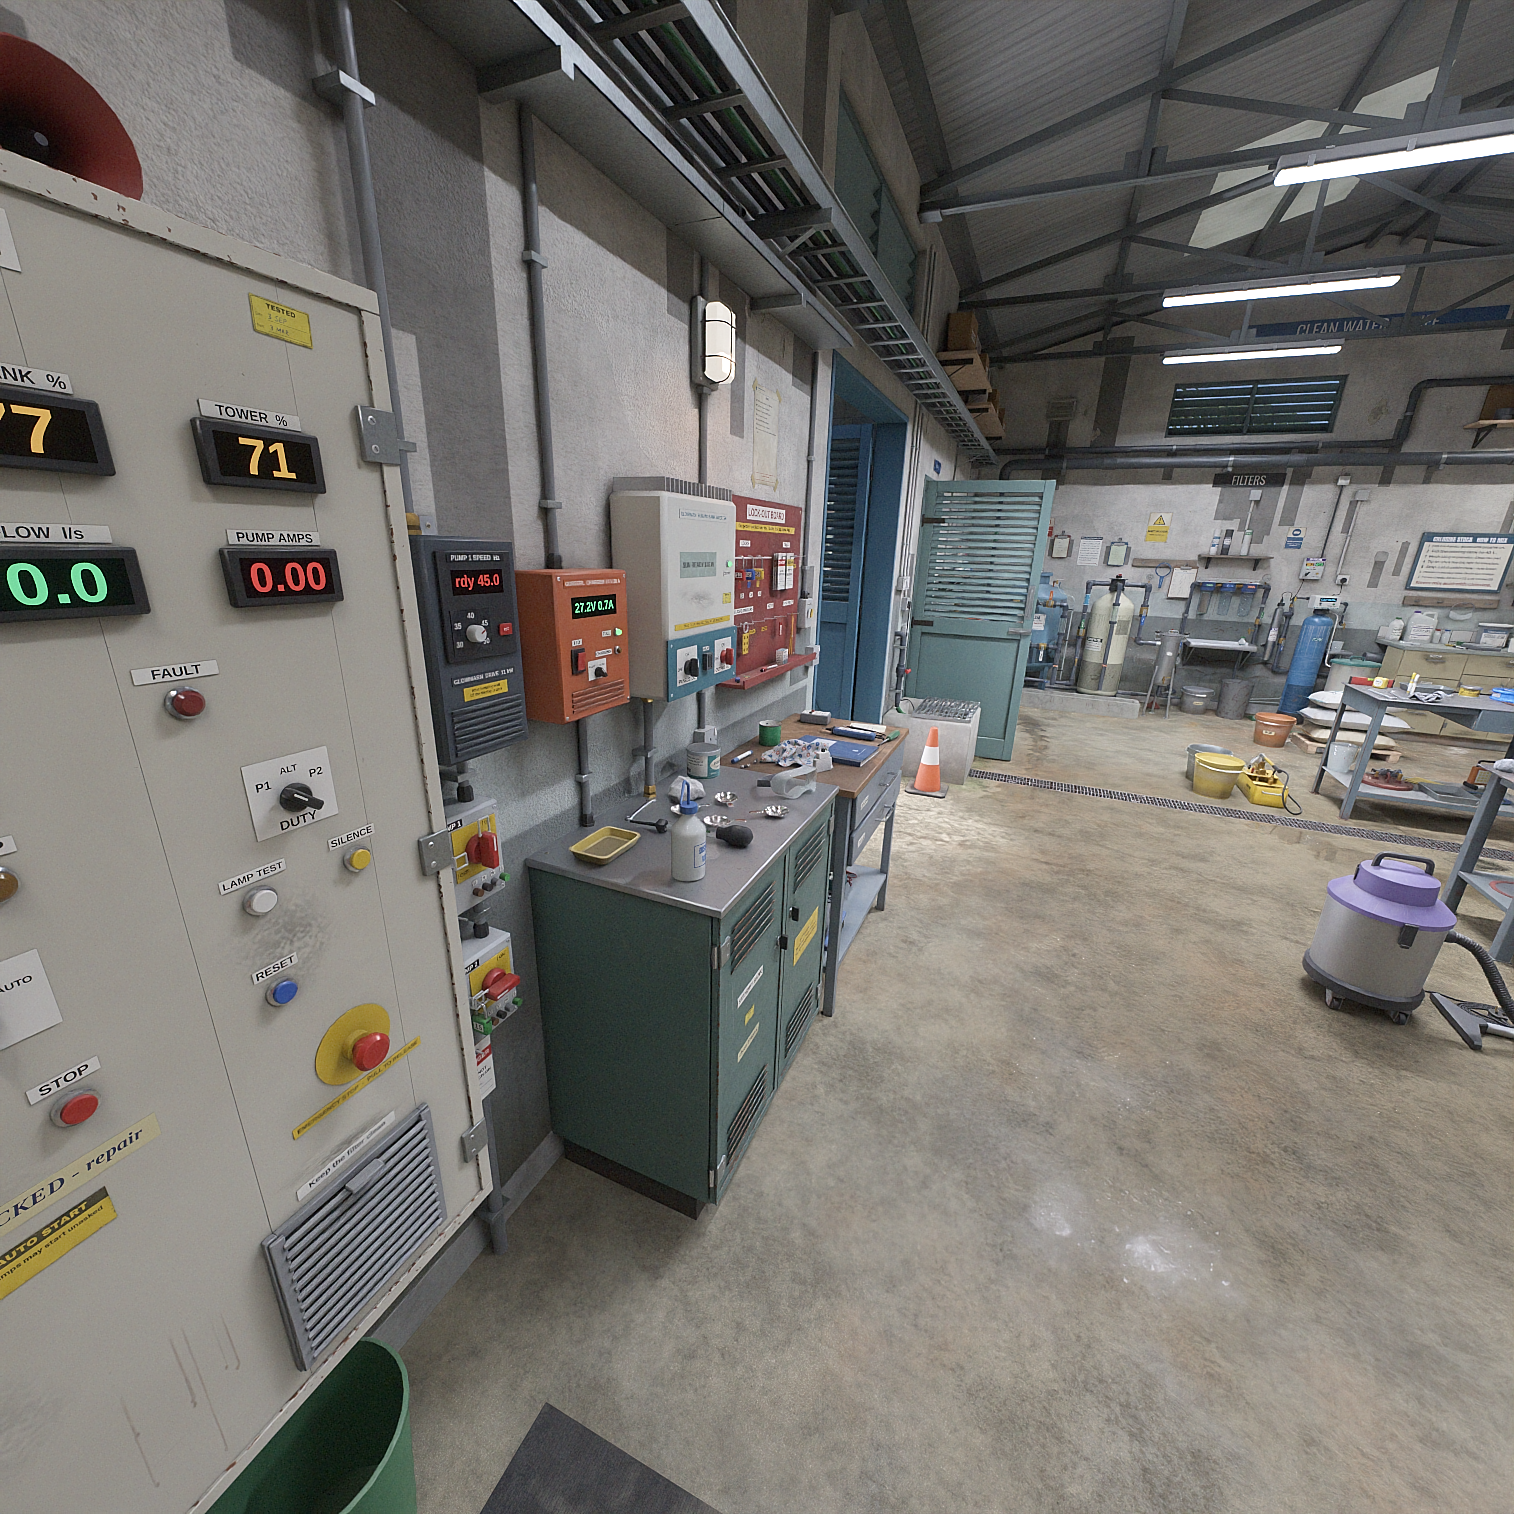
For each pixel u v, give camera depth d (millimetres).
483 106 1071
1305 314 6057
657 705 1857
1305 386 6249
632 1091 1526
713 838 1565
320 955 700
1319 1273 1521
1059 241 4696
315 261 879
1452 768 5378
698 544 1612
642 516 1479
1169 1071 2106
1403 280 5750
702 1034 1383
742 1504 1125
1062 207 4233
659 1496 1127
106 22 668
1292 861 3612
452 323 1080
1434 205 3859
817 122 2224
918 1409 1257
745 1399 1263
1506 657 5711
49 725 479
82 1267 548
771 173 1638
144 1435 613
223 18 752
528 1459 1167
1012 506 4673
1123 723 6484
